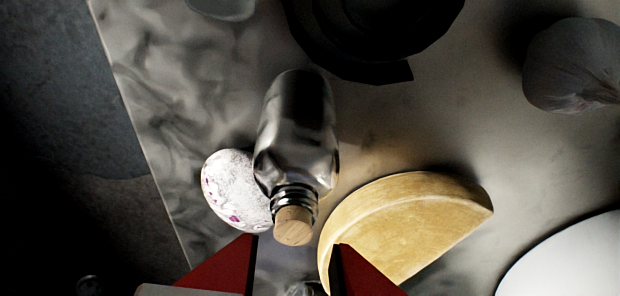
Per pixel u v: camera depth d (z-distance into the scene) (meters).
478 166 0.272
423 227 0.267
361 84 0.237
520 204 0.293
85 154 1.436
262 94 0.242
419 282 0.351
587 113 0.245
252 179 0.251
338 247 0.143
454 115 0.248
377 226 0.268
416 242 0.275
